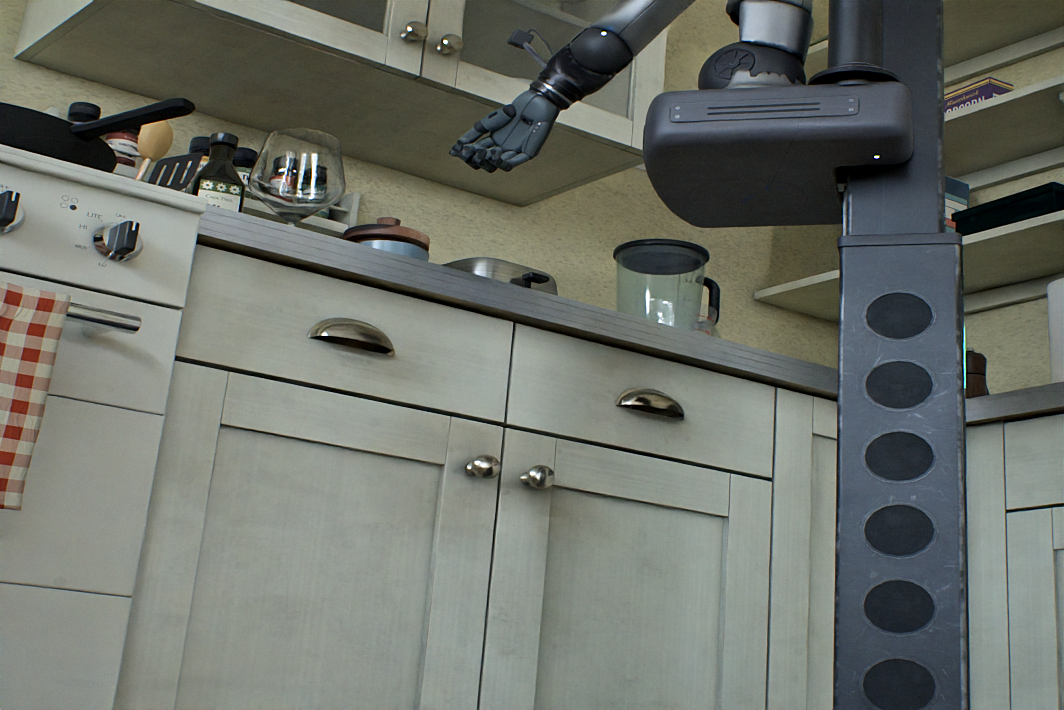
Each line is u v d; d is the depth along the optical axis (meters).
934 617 1.585
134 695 1.589
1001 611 2.263
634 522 2.023
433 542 1.844
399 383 1.864
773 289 3.124
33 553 1.521
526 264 2.853
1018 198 2.781
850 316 1.722
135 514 1.589
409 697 1.775
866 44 1.738
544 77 2.148
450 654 1.810
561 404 1.994
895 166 1.793
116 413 1.605
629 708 1.945
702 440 2.115
